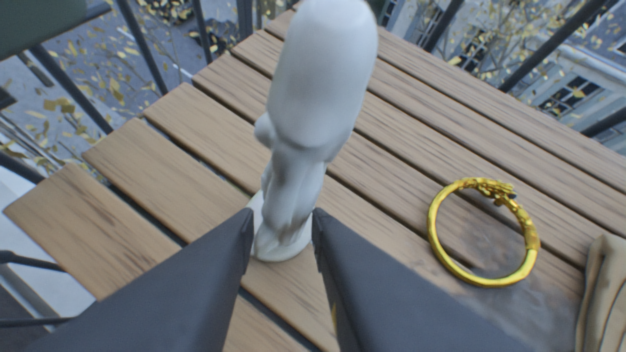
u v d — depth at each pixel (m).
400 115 0.243
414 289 0.065
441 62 0.289
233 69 0.241
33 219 0.159
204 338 0.054
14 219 0.158
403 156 0.222
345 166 0.208
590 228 0.213
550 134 0.259
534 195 0.221
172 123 0.205
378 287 0.065
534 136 0.254
